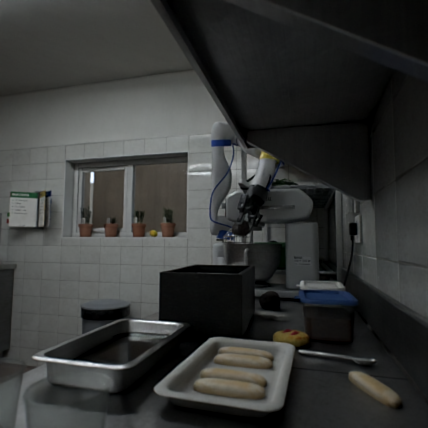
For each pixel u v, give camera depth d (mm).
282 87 690
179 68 2833
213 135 1506
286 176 2571
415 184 524
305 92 712
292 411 415
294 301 1208
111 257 2909
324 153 893
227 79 658
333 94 721
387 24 269
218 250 1531
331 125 894
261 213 1319
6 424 380
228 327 708
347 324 702
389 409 422
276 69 619
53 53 2619
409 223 556
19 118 3301
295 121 881
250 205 1190
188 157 2796
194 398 398
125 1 2050
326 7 283
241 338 701
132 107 2975
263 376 517
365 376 491
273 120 875
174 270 822
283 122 889
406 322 533
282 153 922
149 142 2903
